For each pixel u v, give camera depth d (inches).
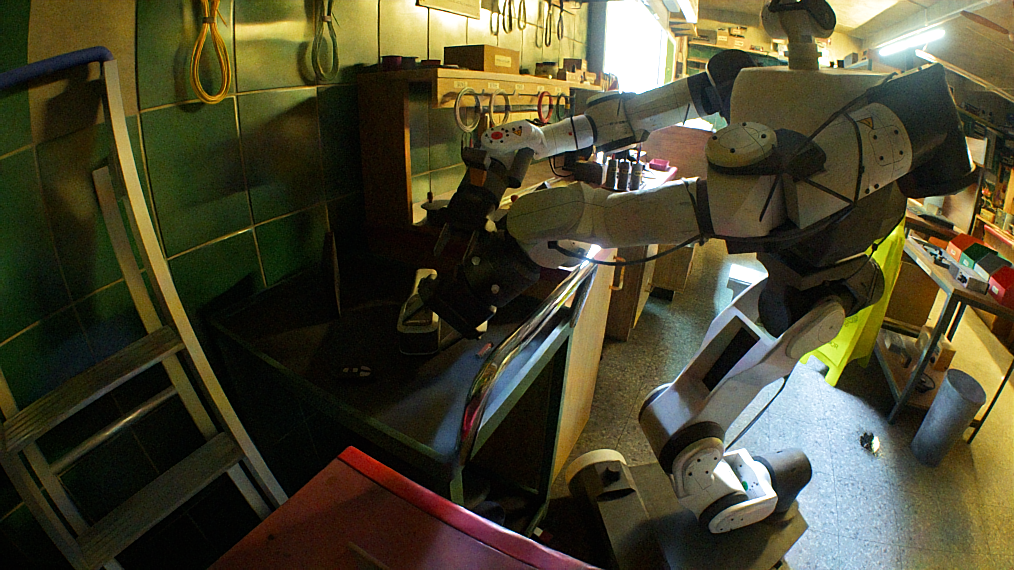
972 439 46.07
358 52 34.22
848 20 160.34
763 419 61.67
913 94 11.58
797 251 22.53
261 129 28.24
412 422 20.49
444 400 22.13
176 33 19.27
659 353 79.49
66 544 11.62
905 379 59.32
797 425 59.66
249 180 28.63
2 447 9.45
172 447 25.94
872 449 51.62
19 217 12.94
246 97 26.14
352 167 38.04
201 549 28.55
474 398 15.94
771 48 221.84
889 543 35.75
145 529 16.64
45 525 10.73
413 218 42.42
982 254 50.71
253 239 30.35
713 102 29.16
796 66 18.84
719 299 101.22
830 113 16.16
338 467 16.69
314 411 40.64
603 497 41.67
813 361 76.11
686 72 257.78
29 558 11.87
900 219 20.38
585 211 18.21
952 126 10.75
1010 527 26.52
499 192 30.65
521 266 21.20
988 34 73.49
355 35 33.20
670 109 29.90
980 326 87.67
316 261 37.03
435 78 31.31
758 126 14.54
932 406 46.82
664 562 34.07
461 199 30.05
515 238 20.31
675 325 89.22
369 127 36.51
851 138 12.49
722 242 142.40
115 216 18.50
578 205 18.21
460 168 54.36
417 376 23.86
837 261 23.24
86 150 16.41
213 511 29.97
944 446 42.71
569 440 50.79
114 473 20.88
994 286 40.97
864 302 25.23
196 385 27.78
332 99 33.51
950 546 30.56
